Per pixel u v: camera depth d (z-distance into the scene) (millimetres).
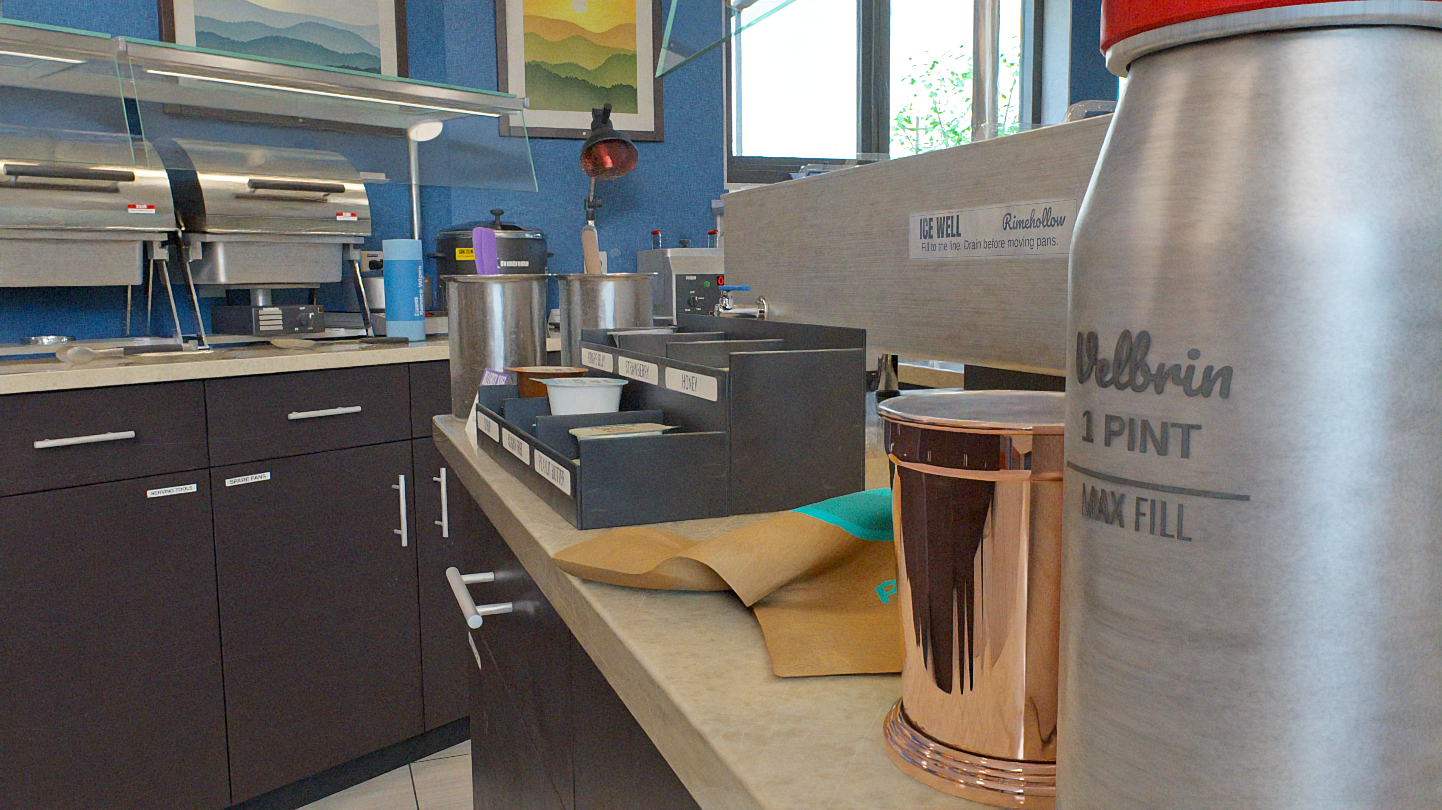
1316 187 189
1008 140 720
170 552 1979
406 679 2381
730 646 431
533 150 3273
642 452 636
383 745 2347
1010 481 289
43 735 1839
